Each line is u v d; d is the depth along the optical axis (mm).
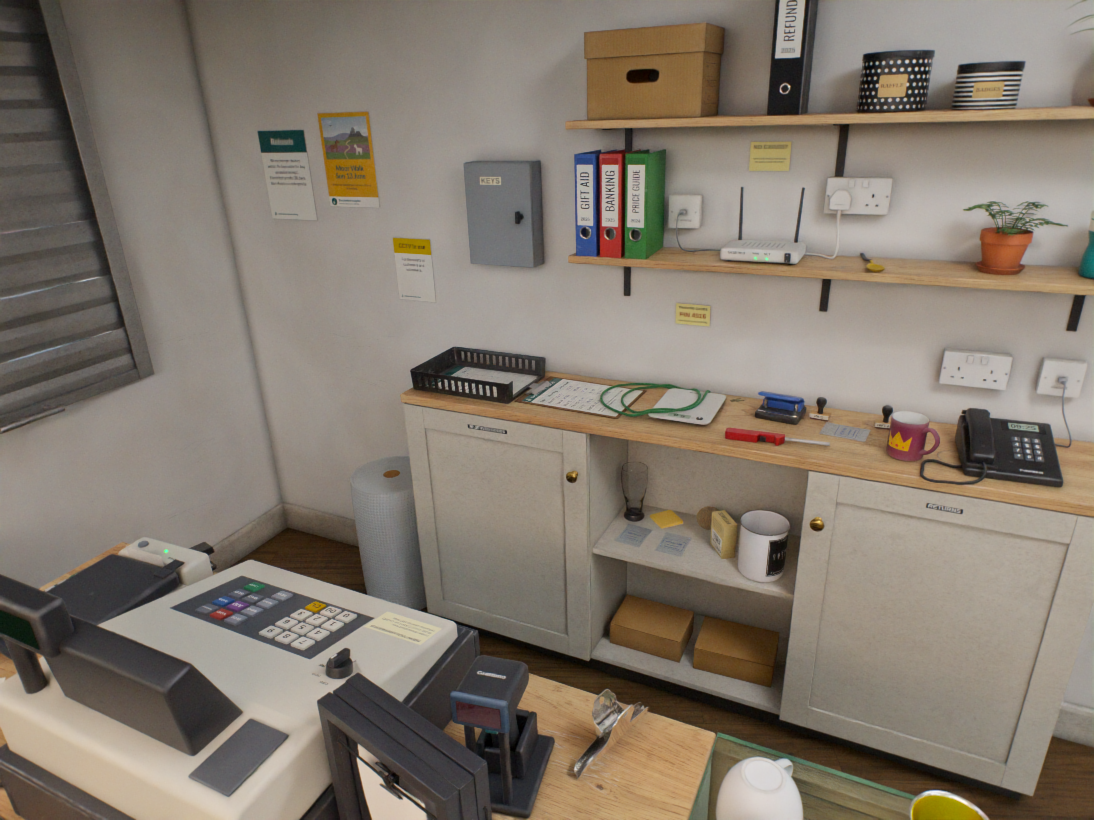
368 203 2456
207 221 2692
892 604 1797
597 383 2257
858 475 1707
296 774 742
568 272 2229
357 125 2363
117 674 721
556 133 2087
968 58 1616
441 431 2232
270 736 751
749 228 1951
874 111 1589
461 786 635
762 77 1807
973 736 1831
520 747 894
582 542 2140
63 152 2169
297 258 2685
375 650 919
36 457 2261
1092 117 1406
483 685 830
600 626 2353
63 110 2153
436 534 2400
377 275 2552
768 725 2149
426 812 668
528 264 2193
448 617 2516
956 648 1767
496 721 808
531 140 2127
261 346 2938
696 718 2182
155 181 2486
